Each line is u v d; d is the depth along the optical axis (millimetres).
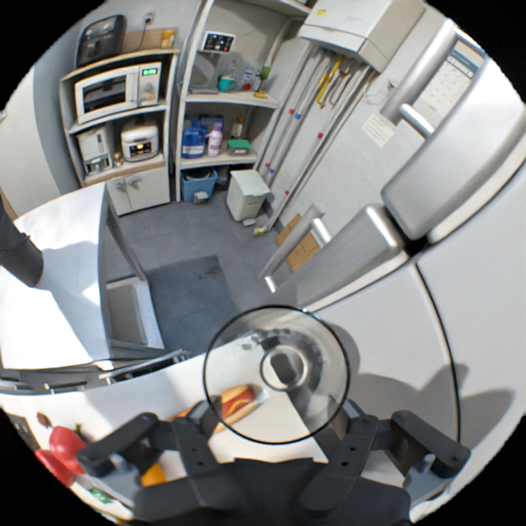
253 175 1325
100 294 275
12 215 275
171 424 64
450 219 87
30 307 164
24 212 359
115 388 165
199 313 1067
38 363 126
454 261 85
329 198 1017
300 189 1193
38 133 193
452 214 85
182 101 694
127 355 313
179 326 990
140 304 833
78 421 99
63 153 481
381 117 576
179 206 1366
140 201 1133
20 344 106
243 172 1306
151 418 59
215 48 483
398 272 131
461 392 69
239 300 1192
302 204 1222
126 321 687
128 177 910
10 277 138
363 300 168
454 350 85
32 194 357
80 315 231
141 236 1147
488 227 56
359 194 843
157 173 1024
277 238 1488
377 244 142
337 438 261
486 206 56
